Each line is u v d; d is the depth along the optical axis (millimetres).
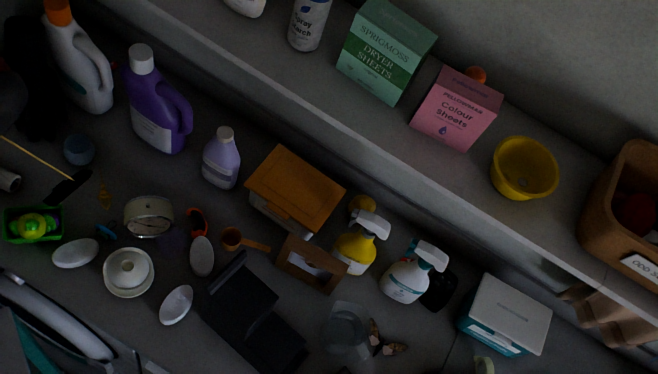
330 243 1472
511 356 1432
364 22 933
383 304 1436
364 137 995
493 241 1466
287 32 1039
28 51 1284
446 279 1492
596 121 1052
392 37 924
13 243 1286
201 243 1358
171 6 1012
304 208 1370
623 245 931
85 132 1439
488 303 1368
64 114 1361
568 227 1018
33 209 1287
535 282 1489
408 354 1397
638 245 915
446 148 1028
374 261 1480
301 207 1370
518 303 1388
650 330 1258
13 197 1328
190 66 1513
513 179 1029
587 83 1003
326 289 1383
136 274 1255
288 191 1379
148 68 1263
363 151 1447
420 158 1004
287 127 1506
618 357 1536
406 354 1396
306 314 1377
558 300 1492
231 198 1458
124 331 1263
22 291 1471
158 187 1423
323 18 979
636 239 901
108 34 1576
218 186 1454
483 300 1369
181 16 1008
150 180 1426
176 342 1279
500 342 1392
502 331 1346
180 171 1456
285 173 1398
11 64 1313
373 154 1436
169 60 1534
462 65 1101
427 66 1100
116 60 1547
